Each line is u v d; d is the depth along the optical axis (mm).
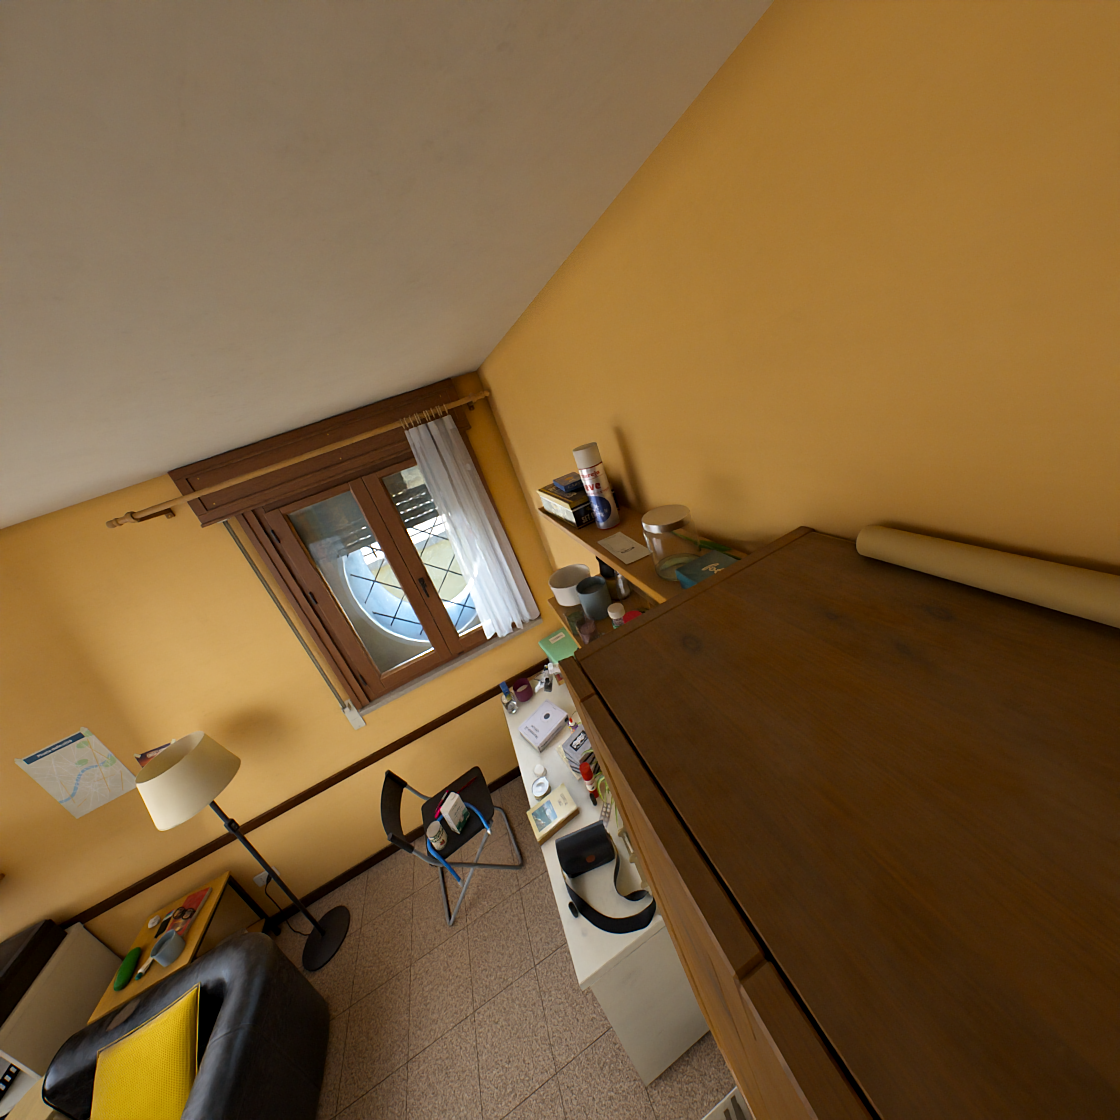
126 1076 1399
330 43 212
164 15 176
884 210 284
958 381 285
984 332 262
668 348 568
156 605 1813
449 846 1930
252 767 2081
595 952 1198
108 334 423
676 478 690
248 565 1906
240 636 1950
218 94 218
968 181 242
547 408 1211
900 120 258
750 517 553
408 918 2081
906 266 286
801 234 342
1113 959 140
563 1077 1438
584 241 655
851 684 267
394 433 1929
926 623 292
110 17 170
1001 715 221
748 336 434
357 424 1868
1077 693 219
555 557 2173
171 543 1789
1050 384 245
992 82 219
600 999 1186
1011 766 199
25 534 1621
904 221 277
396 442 1932
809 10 278
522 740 2030
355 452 1887
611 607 890
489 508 2238
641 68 314
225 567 1876
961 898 165
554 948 1776
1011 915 156
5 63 173
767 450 475
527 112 318
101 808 1888
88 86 192
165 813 1619
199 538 1821
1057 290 228
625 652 371
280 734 2098
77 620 1728
